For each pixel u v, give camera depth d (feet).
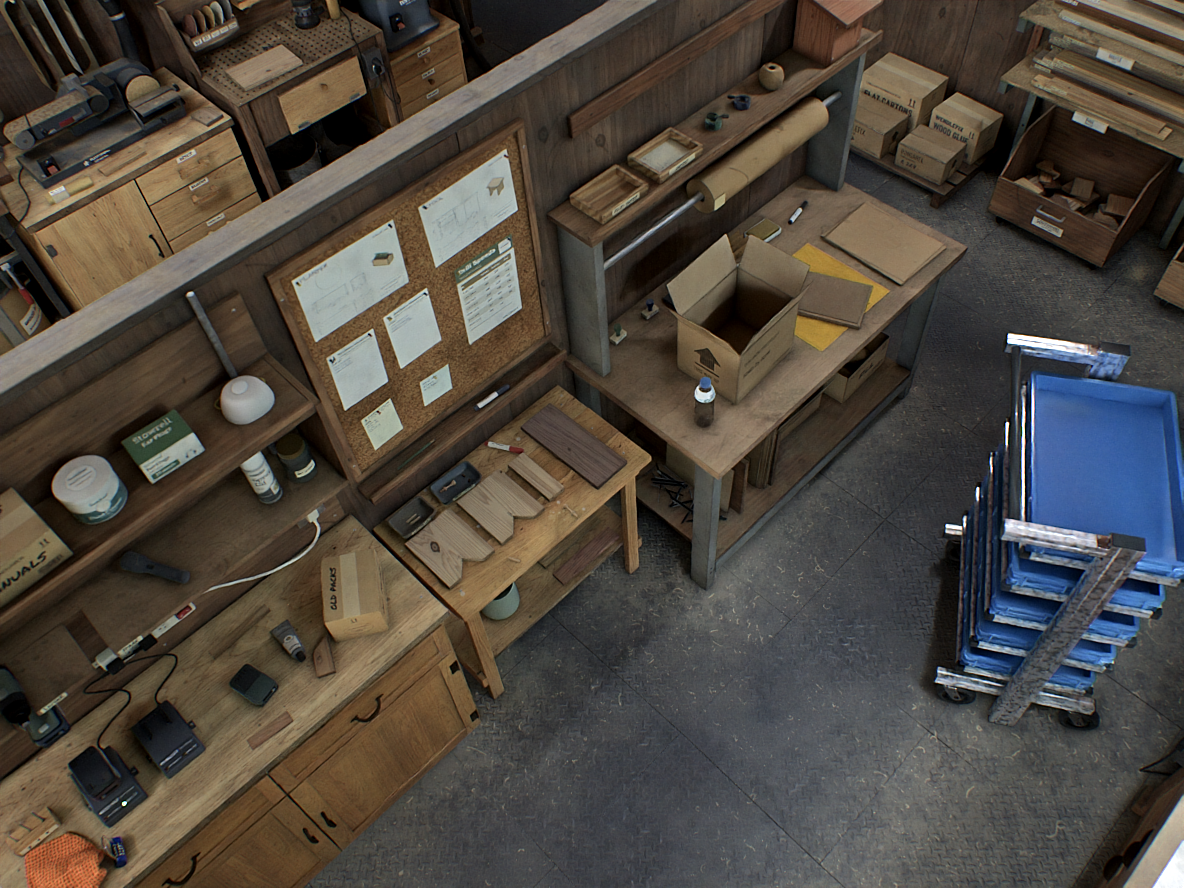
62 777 8.379
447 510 10.293
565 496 10.400
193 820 8.108
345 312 8.215
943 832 10.546
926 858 10.398
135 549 7.943
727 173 10.617
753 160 10.777
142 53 15.169
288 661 8.922
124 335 6.860
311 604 9.260
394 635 9.025
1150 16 13.051
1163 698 11.300
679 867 10.467
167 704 8.549
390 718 9.567
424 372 9.410
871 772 10.964
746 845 10.567
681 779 11.022
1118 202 15.336
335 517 9.641
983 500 10.947
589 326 10.435
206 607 9.000
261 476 7.868
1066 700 10.714
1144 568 8.554
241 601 9.317
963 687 10.976
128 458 7.260
